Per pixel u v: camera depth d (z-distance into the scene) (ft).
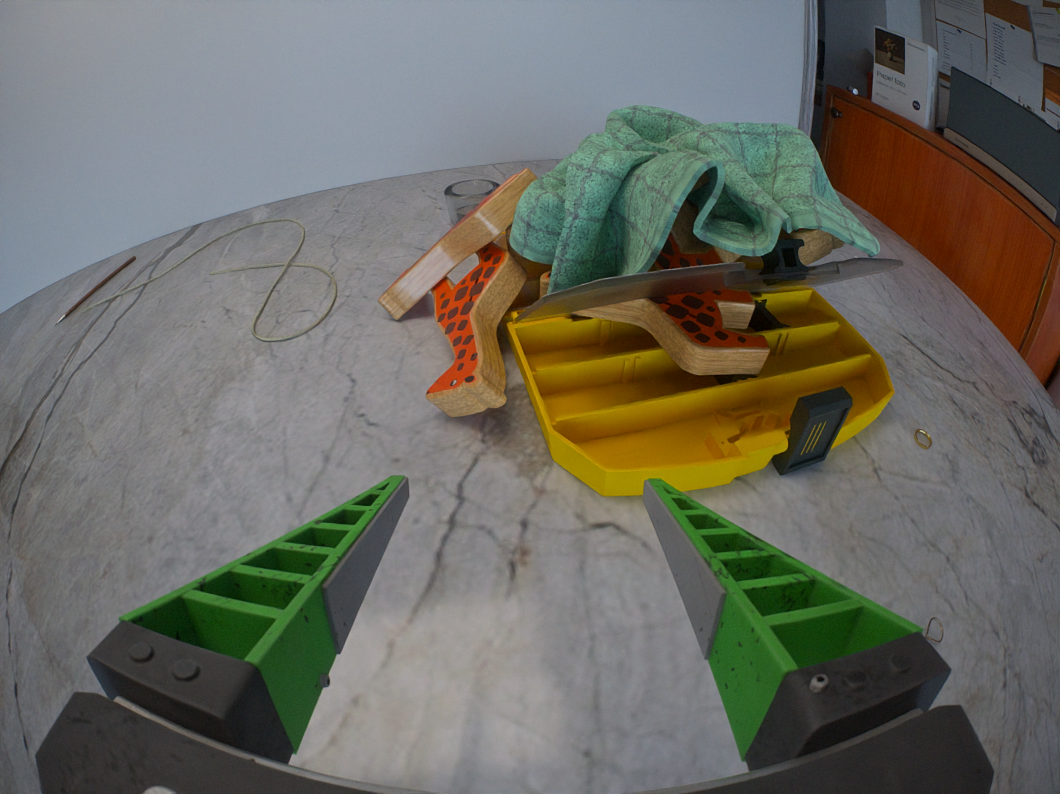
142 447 1.095
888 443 1.007
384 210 2.070
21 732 0.396
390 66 2.009
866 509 0.882
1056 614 0.474
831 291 1.518
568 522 0.931
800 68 2.195
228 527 0.927
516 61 2.104
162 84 1.688
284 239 1.947
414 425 1.128
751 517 0.906
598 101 2.308
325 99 2.049
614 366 1.157
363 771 0.590
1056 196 1.015
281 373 1.285
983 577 0.675
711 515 0.380
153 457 1.070
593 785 0.572
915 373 1.192
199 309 1.586
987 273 1.808
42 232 1.901
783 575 0.290
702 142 0.878
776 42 2.078
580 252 1.019
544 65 2.137
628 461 1.019
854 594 0.229
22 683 0.509
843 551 0.819
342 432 1.120
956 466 0.921
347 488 1.004
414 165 2.397
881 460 0.972
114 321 1.615
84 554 0.835
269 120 2.041
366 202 2.168
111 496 0.971
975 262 1.896
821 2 3.565
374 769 0.594
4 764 0.275
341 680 0.707
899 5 2.052
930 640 0.622
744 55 2.150
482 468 1.034
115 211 2.057
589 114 2.354
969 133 1.639
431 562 0.878
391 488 0.452
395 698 0.689
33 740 0.402
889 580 0.749
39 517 0.893
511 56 2.081
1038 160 1.067
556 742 0.631
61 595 0.737
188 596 0.230
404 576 0.857
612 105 2.332
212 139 2.009
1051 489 0.765
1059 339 1.637
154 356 1.396
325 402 1.194
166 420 1.168
